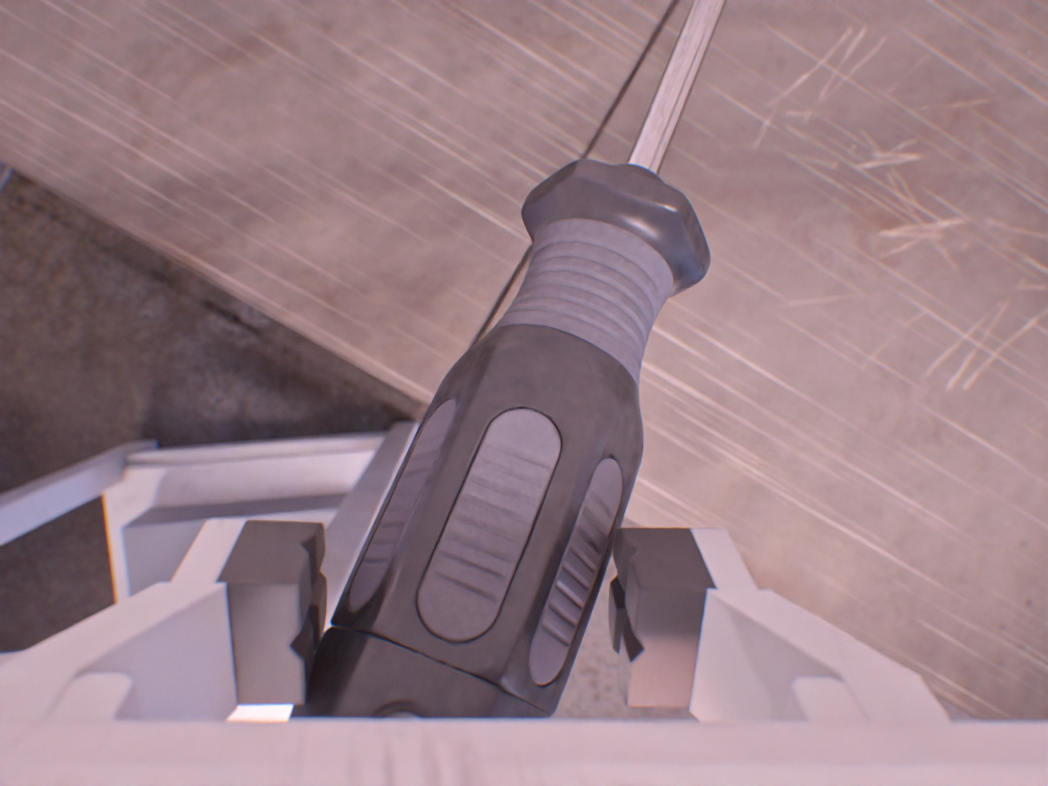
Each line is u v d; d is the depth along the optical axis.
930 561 0.431
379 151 0.394
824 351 0.417
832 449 0.422
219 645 0.099
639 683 0.107
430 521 0.106
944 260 0.415
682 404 0.415
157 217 0.391
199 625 0.095
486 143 0.397
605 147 0.400
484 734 0.066
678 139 0.402
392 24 0.388
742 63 0.400
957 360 0.421
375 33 0.388
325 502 1.108
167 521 1.061
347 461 1.161
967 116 0.408
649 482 0.418
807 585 0.429
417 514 0.107
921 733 0.069
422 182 0.397
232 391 1.290
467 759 0.063
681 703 0.108
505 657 0.100
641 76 0.397
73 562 1.303
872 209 0.410
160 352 1.277
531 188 0.400
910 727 0.070
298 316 0.400
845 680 0.085
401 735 0.066
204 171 0.390
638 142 0.146
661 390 0.414
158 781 0.060
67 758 0.061
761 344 0.414
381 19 0.388
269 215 0.394
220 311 1.276
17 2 0.378
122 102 0.385
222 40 0.385
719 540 0.112
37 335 1.264
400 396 1.306
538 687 0.106
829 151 0.406
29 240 1.249
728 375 0.415
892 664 0.088
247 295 0.397
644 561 0.107
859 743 0.067
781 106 0.403
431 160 0.396
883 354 0.418
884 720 0.080
